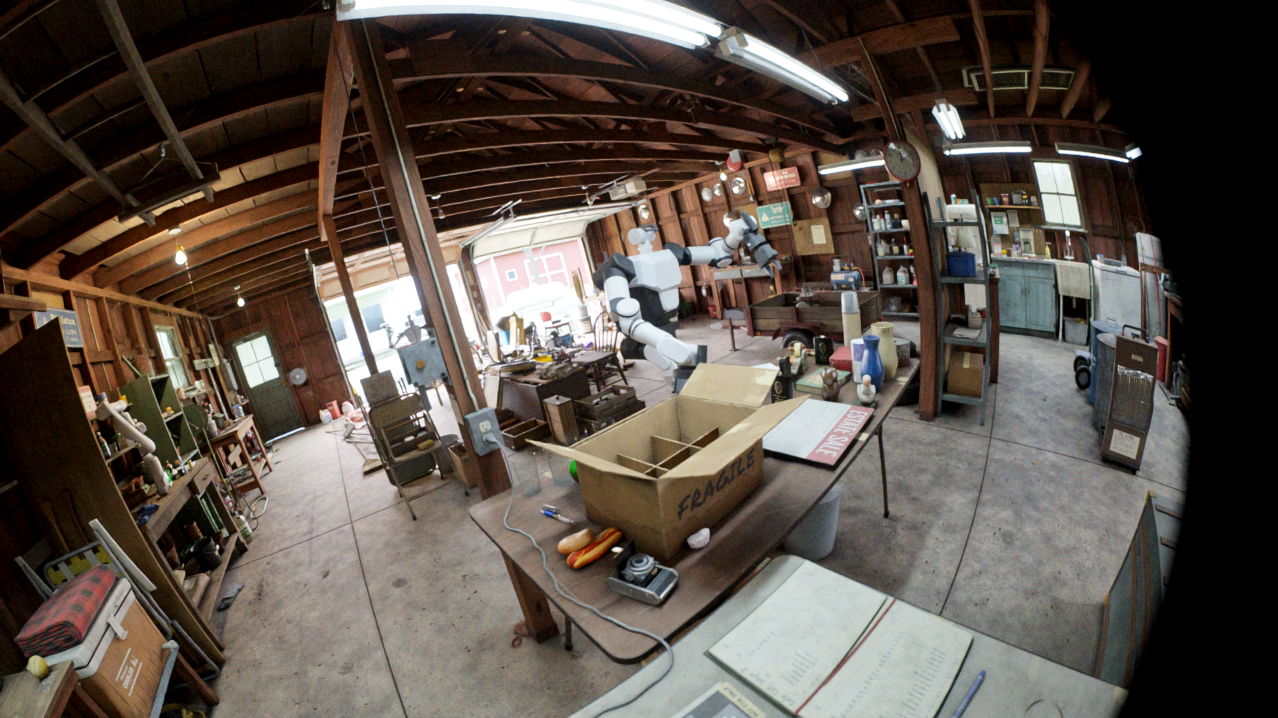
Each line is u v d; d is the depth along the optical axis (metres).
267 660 1.691
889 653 0.363
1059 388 1.162
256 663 1.673
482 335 8.420
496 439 1.261
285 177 2.509
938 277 1.564
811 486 0.830
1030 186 1.394
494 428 1.253
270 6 0.857
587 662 1.371
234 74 1.206
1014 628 0.513
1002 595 0.656
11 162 0.676
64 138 0.597
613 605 0.724
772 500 0.845
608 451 1.034
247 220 2.936
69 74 0.392
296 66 1.366
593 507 0.992
